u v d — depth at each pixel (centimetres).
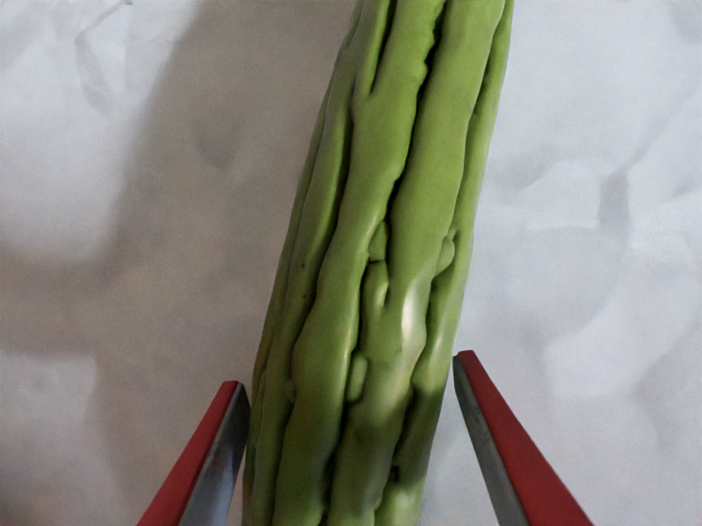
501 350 10.3
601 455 9.8
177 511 6.4
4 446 12.2
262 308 11.4
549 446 9.9
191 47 12.4
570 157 10.5
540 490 5.8
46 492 11.9
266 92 11.9
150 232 12.1
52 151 12.9
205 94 12.2
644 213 10.1
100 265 12.3
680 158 10.1
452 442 10.3
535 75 10.8
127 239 12.2
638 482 9.6
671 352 9.7
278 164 11.7
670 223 10.0
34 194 12.8
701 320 9.7
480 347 10.4
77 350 12.1
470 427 8.1
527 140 10.7
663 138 10.2
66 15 13.2
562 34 10.8
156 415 11.6
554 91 10.7
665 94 10.2
